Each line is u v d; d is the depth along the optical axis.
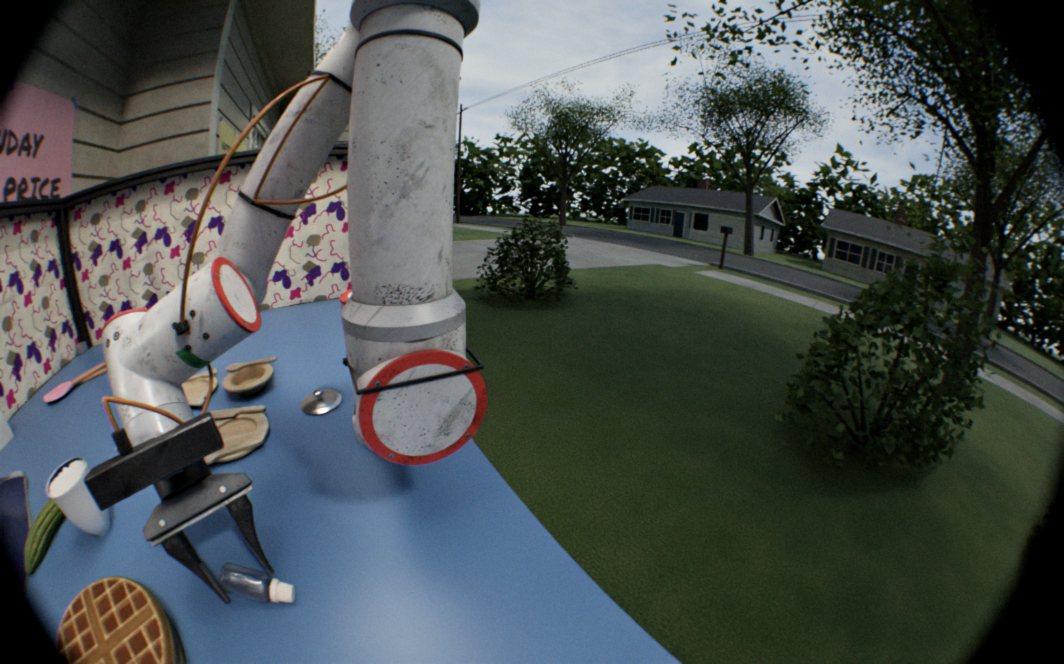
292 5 1.165
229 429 0.380
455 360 0.261
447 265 0.261
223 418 0.388
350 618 0.188
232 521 0.242
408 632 0.188
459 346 0.279
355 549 0.260
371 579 0.232
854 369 1.012
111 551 0.114
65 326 0.382
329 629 0.172
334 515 0.295
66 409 0.242
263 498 0.289
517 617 0.213
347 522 0.290
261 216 0.263
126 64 0.443
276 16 1.216
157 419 0.157
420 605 0.216
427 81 0.188
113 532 0.136
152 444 0.121
